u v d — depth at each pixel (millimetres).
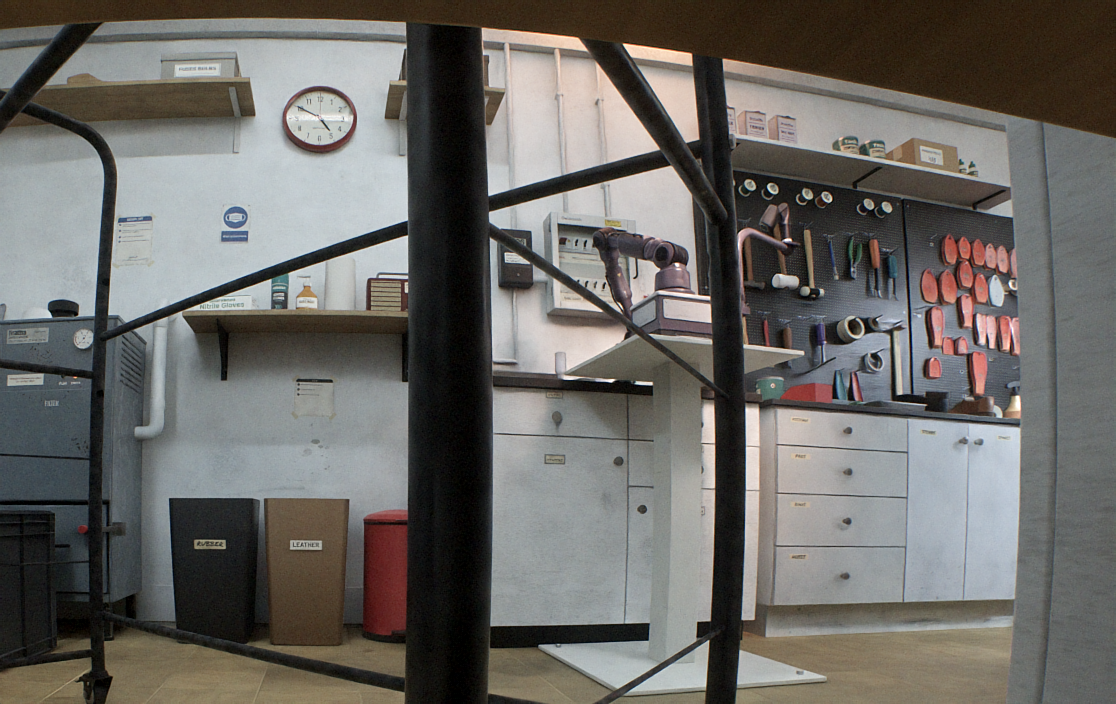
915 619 2274
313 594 2175
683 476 1785
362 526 2576
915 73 72
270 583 2169
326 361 2545
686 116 2567
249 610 2227
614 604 2106
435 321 220
